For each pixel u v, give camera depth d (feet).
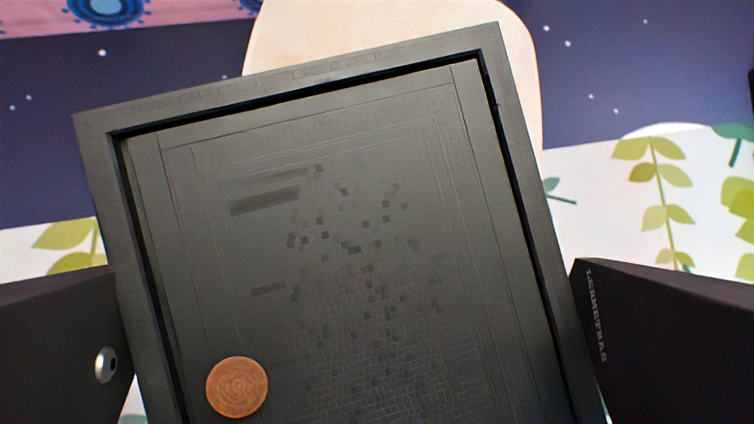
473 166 0.346
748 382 0.205
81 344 0.274
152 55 0.860
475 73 0.350
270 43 0.663
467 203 0.344
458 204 0.343
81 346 0.274
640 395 0.285
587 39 0.996
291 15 0.683
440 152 0.344
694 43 1.029
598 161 0.906
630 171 0.908
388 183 0.338
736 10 1.074
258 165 0.329
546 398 0.342
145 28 0.875
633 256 0.855
